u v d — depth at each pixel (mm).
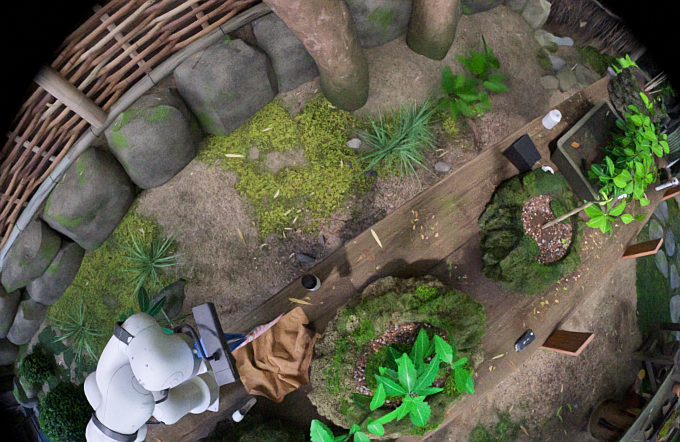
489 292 986
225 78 991
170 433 949
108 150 1026
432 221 999
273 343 930
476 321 743
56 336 1292
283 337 960
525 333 966
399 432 710
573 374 1649
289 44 1047
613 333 1653
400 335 747
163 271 1367
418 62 1321
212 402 916
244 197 1415
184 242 1398
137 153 1031
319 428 491
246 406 868
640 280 1676
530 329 977
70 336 1331
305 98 1297
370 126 1388
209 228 1414
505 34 1435
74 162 897
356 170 1448
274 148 1335
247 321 978
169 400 710
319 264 990
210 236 1429
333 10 693
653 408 1129
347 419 750
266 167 1371
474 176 1010
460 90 1348
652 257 1687
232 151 1311
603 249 996
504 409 1630
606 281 1677
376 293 795
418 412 608
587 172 896
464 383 567
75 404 1338
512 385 1638
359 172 1453
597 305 1670
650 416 1126
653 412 1127
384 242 994
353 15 1096
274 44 1037
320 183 1437
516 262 795
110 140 975
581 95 1042
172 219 1342
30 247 917
